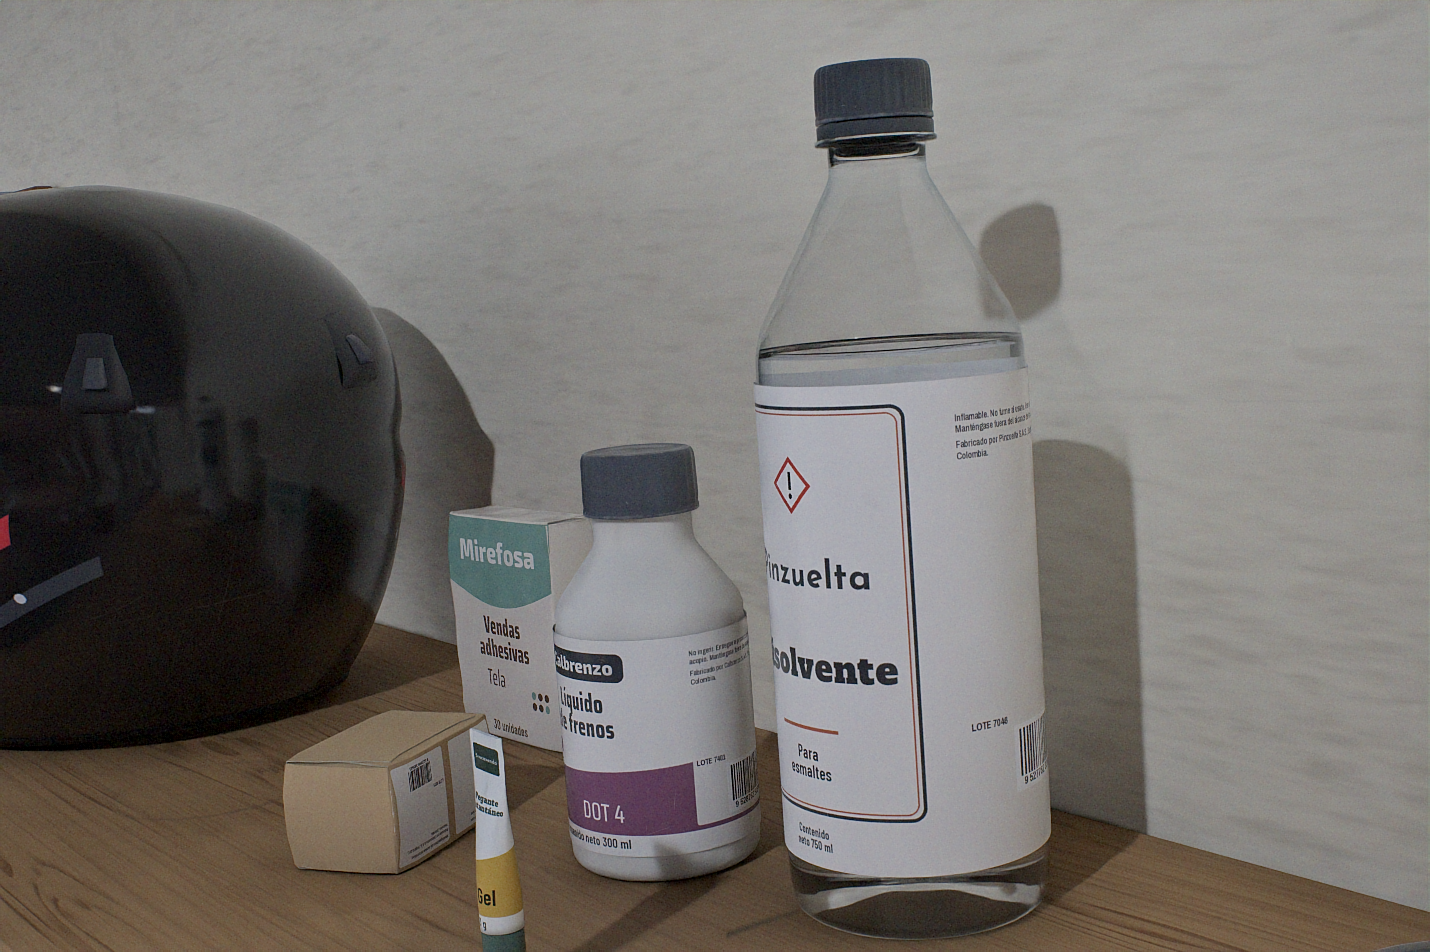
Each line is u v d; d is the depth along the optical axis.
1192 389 0.545
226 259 0.781
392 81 0.936
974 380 0.482
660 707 0.552
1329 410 0.507
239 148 1.114
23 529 0.723
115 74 1.274
